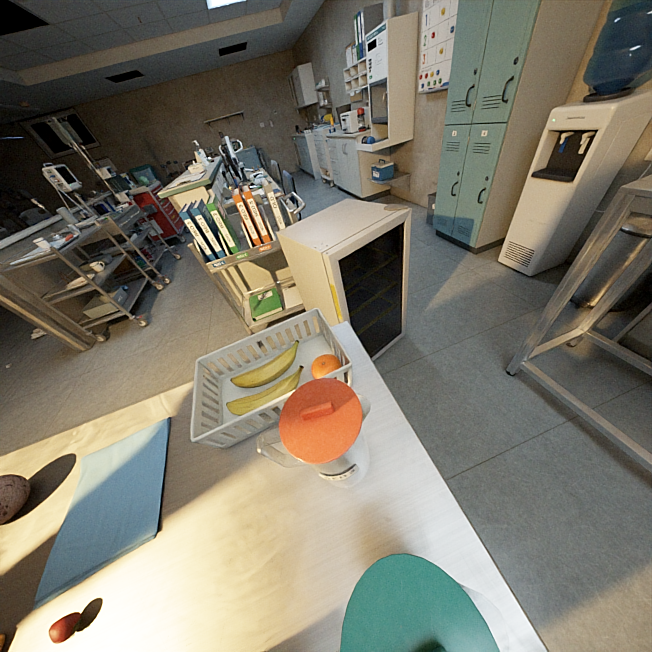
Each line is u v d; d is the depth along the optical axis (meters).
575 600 0.704
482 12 1.321
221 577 0.288
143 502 0.364
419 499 0.301
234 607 0.267
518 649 0.211
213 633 0.256
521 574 0.760
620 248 1.198
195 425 0.363
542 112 1.440
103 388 1.842
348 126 3.163
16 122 4.855
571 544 0.783
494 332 1.451
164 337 2.174
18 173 5.303
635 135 1.187
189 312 2.406
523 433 1.038
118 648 0.263
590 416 0.916
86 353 2.258
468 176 1.797
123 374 1.914
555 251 1.607
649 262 0.898
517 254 1.737
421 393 1.268
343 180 4.076
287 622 0.251
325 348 0.519
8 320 3.300
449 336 1.501
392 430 0.369
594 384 1.120
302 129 6.447
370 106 2.832
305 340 0.542
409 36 2.224
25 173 5.337
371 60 2.507
